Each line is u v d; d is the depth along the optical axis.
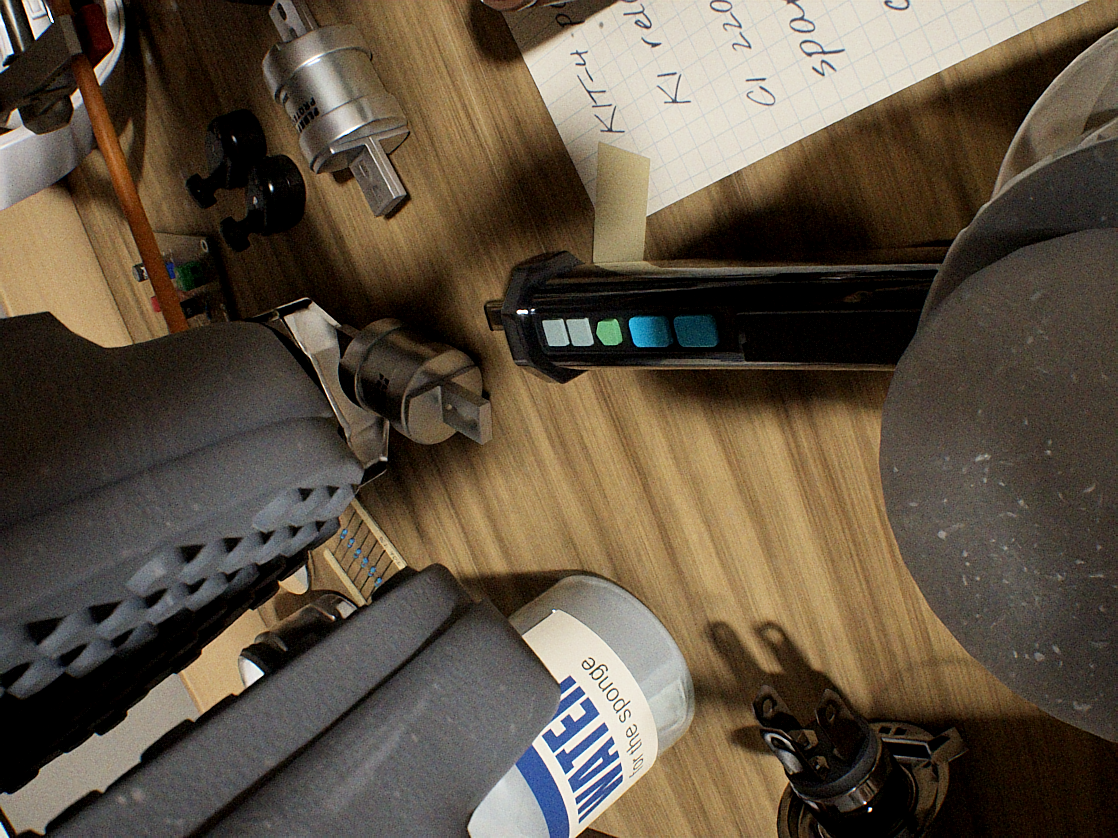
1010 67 0.146
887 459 0.067
